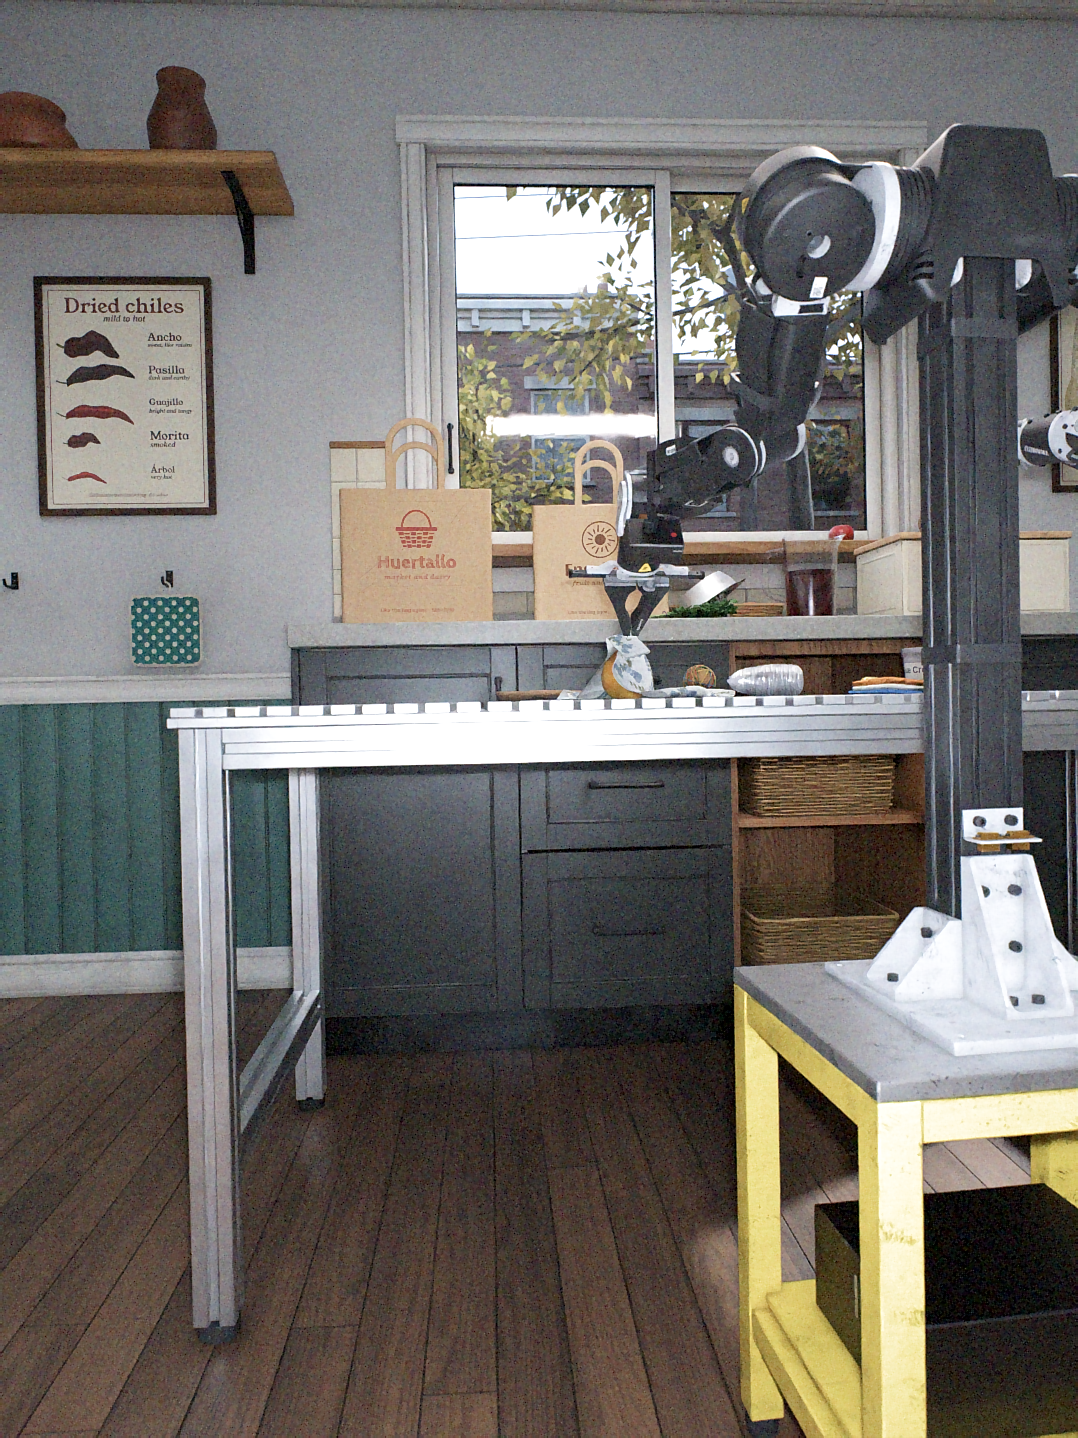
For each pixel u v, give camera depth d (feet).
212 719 3.788
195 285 8.637
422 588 7.095
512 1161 5.330
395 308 8.741
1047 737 4.043
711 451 3.427
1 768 8.565
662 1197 4.913
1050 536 7.478
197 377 8.647
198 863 3.834
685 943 6.885
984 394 2.870
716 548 8.261
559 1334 3.865
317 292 8.702
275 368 8.689
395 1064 6.801
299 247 8.689
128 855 8.635
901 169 2.813
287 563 8.714
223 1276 3.846
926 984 2.863
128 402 8.617
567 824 6.818
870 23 8.947
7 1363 3.758
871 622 6.836
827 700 3.947
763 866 8.940
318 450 8.718
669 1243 4.496
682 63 8.857
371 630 6.647
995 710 2.885
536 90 8.788
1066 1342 2.632
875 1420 2.393
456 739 3.920
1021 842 2.829
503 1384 3.588
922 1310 2.365
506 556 8.177
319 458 8.719
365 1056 6.967
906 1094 2.354
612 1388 3.556
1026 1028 2.603
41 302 8.545
